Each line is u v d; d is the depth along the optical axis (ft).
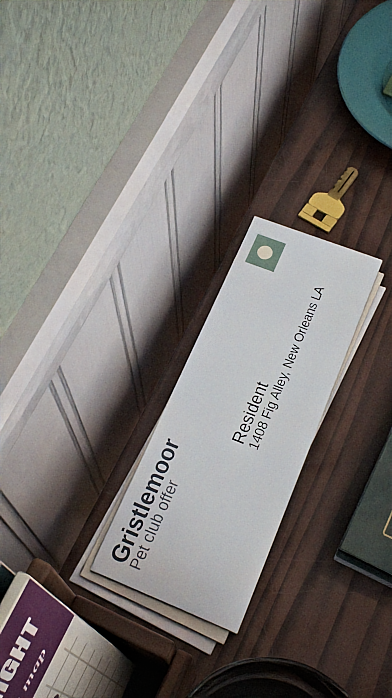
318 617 1.575
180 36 1.381
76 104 1.127
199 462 1.673
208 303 1.833
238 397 1.725
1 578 0.878
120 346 1.740
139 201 1.324
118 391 1.856
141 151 1.315
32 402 1.291
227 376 1.743
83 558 1.617
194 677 1.494
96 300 1.399
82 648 1.083
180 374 1.770
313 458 1.695
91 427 1.771
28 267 1.185
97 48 1.121
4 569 0.877
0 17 0.886
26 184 1.084
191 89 1.373
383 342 1.791
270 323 1.789
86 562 1.607
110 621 1.229
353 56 2.027
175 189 1.674
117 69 1.205
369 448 1.701
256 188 2.361
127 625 1.226
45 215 1.171
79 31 1.057
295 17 2.028
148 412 1.739
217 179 1.939
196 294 2.185
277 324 1.787
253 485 1.653
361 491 1.667
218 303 1.809
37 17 0.953
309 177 1.956
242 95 1.861
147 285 1.750
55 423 1.549
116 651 1.224
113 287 1.556
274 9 1.833
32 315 1.207
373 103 1.979
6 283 1.140
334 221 1.901
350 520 1.639
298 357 1.757
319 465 1.689
